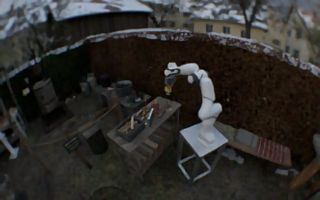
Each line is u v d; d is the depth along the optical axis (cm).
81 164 176.5
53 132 231.5
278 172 140.0
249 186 137.7
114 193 135.5
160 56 231.9
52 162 165.1
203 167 180.4
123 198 132.7
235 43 143.2
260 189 127.3
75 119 276.5
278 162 119.8
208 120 118.0
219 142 124.0
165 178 168.2
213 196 137.3
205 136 121.8
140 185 157.8
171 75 143.4
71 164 172.3
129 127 126.1
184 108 277.3
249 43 134.1
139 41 238.5
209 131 121.5
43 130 231.8
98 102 340.4
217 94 215.3
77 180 149.2
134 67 279.0
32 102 253.7
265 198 111.3
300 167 127.1
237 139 160.9
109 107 308.9
